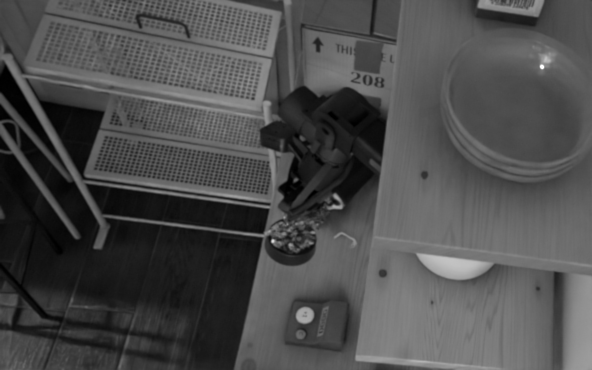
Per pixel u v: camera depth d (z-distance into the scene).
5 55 1.600
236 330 2.222
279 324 1.350
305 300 1.381
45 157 2.322
